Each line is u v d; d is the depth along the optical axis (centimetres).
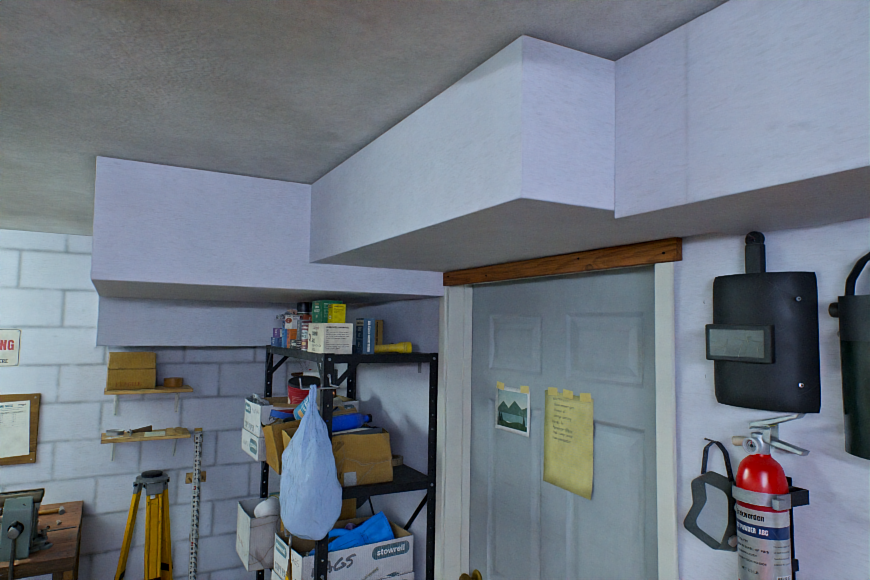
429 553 224.1
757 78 83.6
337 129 147.2
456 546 222.4
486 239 142.6
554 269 169.0
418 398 245.4
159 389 329.9
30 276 324.4
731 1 87.8
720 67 88.8
